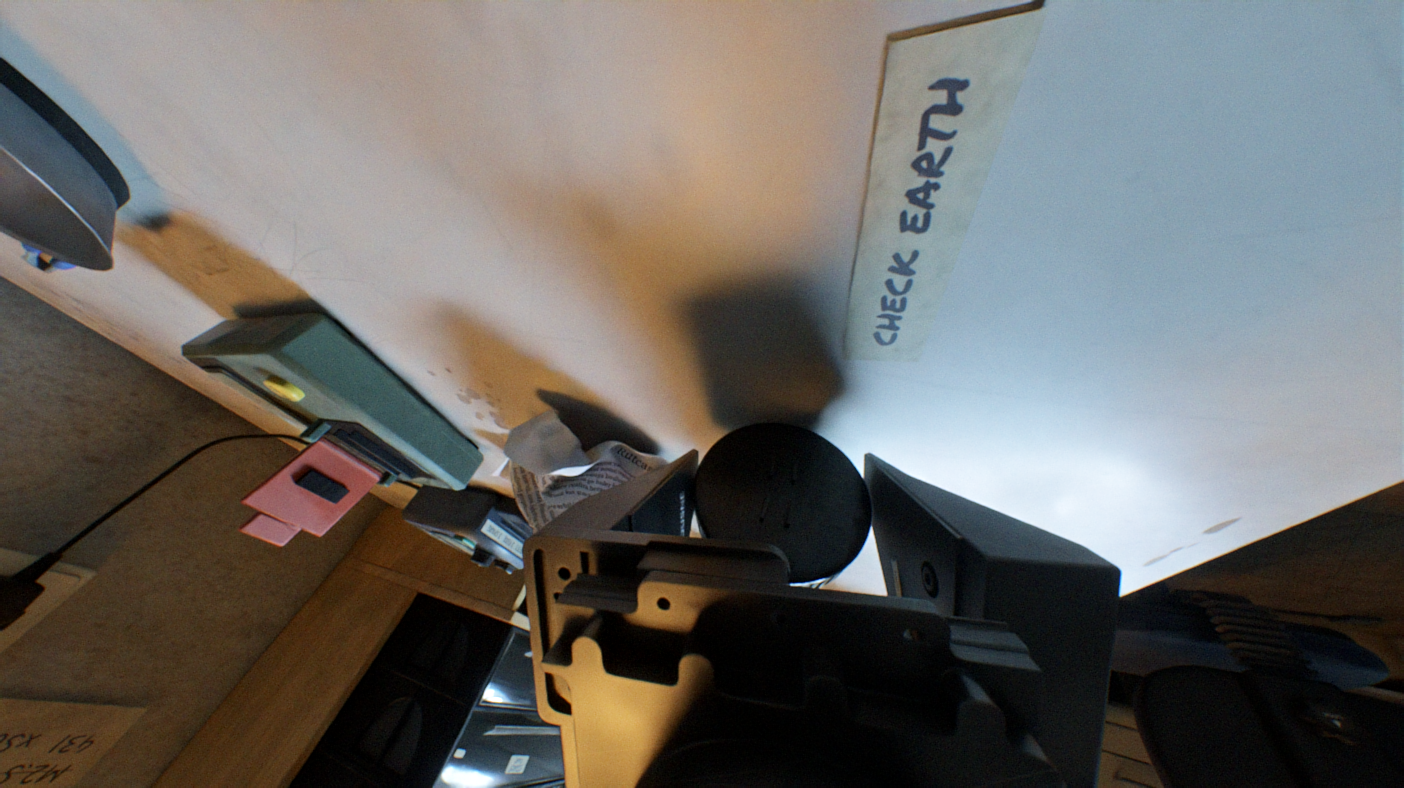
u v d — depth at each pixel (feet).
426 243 0.446
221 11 0.311
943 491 0.331
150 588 1.209
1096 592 0.213
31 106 0.420
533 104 0.299
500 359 0.592
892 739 0.176
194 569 1.294
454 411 0.791
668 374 0.507
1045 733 0.230
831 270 0.335
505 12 0.260
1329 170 0.212
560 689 0.293
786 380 0.454
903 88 0.232
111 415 1.116
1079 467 0.431
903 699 0.189
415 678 1.336
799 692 0.194
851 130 0.257
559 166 0.331
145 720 1.220
